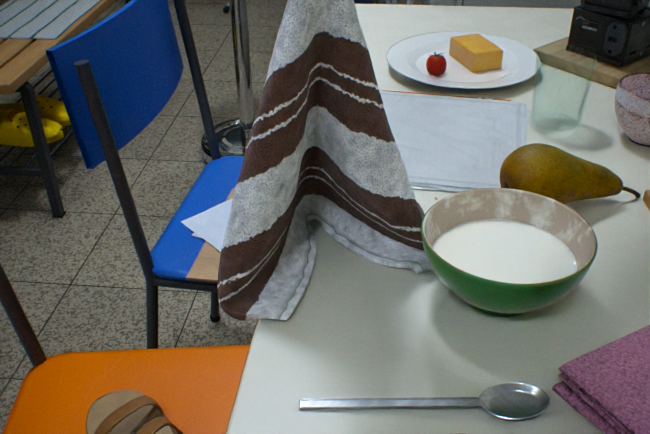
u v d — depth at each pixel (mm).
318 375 594
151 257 1178
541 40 1220
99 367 997
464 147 903
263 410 564
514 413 556
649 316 650
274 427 551
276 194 631
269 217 636
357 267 712
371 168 656
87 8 2298
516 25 1282
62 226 2100
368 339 629
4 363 1647
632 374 551
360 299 673
